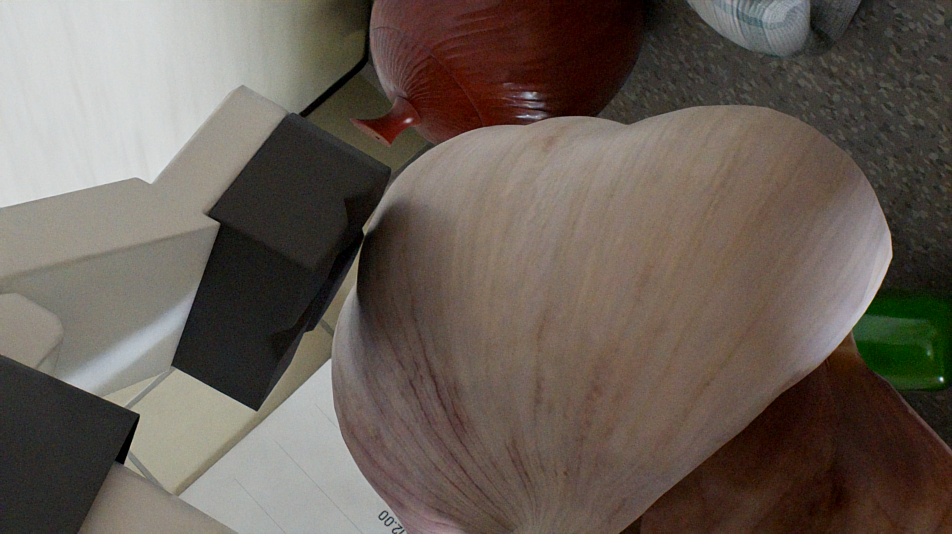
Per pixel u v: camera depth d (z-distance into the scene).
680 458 0.137
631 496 0.140
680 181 0.140
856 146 0.591
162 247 0.144
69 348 0.147
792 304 0.136
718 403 0.136
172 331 0.155
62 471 0.115
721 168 0.140
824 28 0.553
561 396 0.140
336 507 0.803
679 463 0.137
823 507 0.151
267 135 0.155
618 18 0.613
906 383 0.593
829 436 0.156
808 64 0.581
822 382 0.160
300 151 0.155
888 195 0.595
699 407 0.136
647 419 0.137
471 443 0.150
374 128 0.624
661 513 0.150
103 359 0.152
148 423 0.821
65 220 0.142
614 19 0.612
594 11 0.607
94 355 0.150
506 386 0.144
